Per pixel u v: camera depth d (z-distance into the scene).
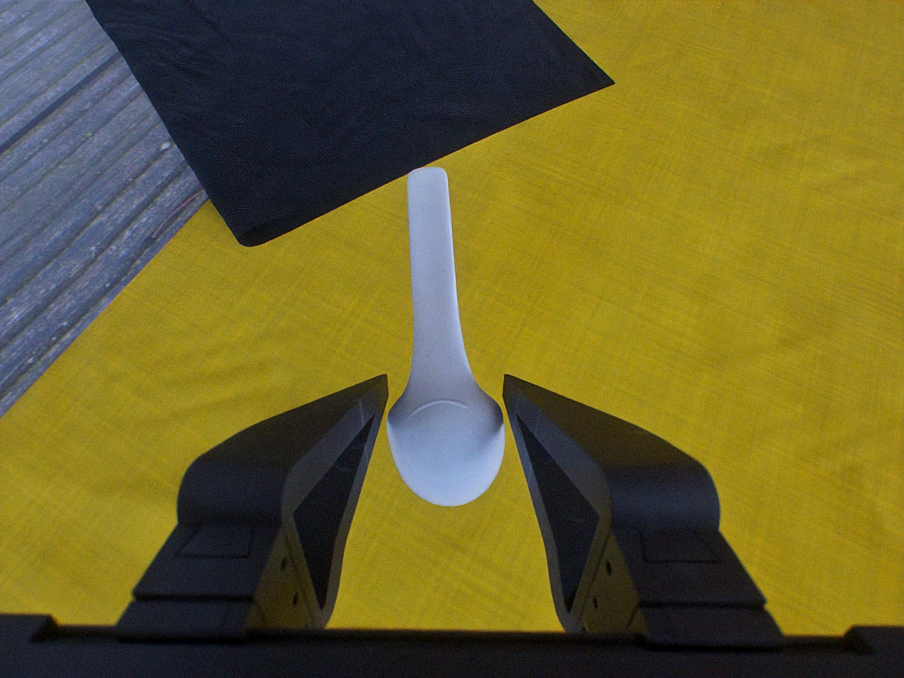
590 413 0.099
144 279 0.212
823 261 0.224
